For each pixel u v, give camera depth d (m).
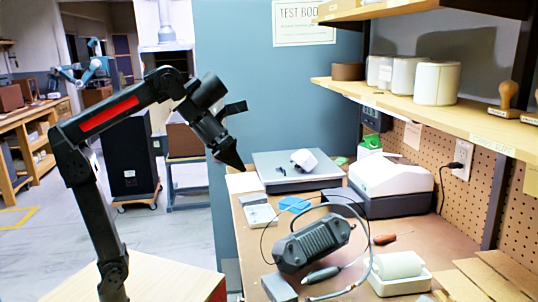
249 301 0.812
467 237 1.019
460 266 0.841
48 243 2.811
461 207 1.041
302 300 0.807
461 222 1.047
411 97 1.010
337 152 1.864
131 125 3.068
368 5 0.995
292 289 0.808
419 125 1.218
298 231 0.863
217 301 0.930
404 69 1.018
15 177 3.810
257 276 0.897
